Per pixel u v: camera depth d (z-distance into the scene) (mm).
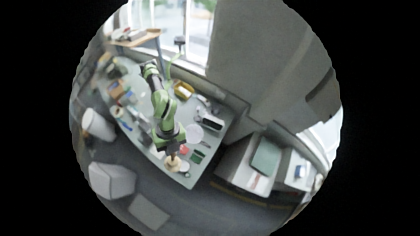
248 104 704
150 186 1017
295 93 329
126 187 743
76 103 1210
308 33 116
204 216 893
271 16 209
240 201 1047
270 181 632
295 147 684
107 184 433
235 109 866
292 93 341
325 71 140
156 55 833
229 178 705
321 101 252
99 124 851
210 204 1008
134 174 993
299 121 511
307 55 179
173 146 228
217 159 1357
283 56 329
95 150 991
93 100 1469
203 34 3237
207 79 775
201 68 777
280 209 867
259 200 1043
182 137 260
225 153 1361
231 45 453
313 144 553
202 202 1015
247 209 966
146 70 229
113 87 678
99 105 1449
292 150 668
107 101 718
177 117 751
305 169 498
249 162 707
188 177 551
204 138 698
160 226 661
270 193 1098
